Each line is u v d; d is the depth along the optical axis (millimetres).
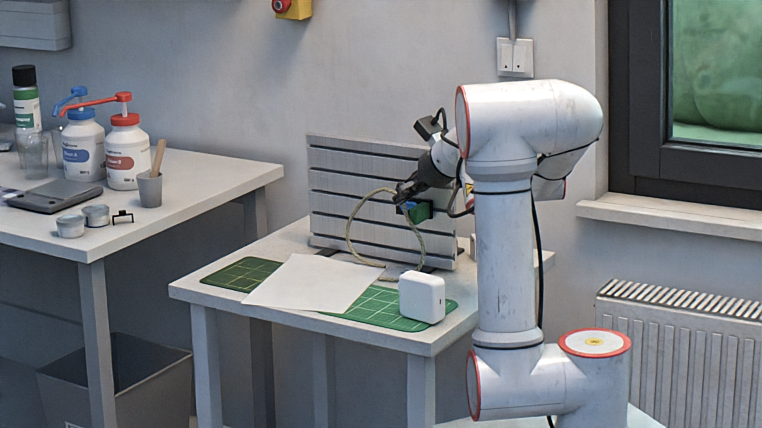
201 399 2899
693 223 2603
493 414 2093
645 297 2676
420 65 3029
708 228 2582
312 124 3264
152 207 3061
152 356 3473
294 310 2657
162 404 3316
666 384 2589
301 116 3283
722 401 2512
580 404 2073
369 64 3122
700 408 2544
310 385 3410
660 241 2695
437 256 2790
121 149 3191
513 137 2078
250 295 2753
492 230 2100
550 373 2074
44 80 3876
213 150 3494
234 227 3491
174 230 3637
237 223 3482
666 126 2731
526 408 2081
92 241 2873
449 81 2984
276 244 3045
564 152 2141
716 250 2611
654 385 2608
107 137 3229
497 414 2092
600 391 2060
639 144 2746
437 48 2991
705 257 2630
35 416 3682
